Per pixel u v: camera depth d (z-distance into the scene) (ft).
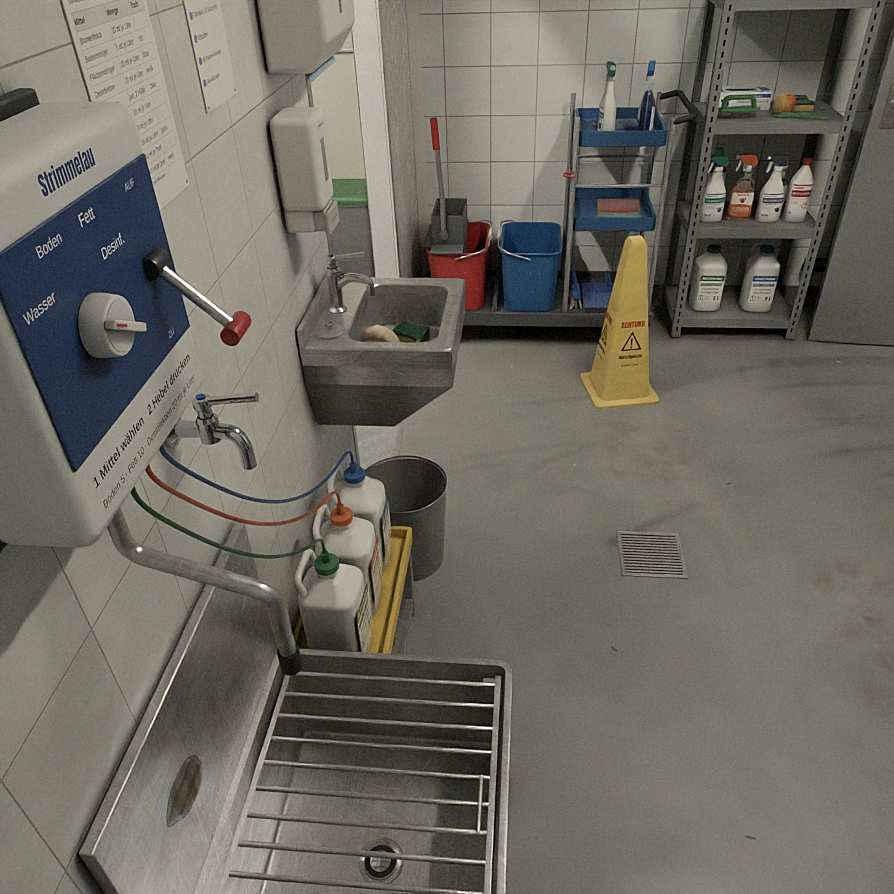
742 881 5.315
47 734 2.830
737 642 6.966
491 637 7.103
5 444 2.119
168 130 3.610
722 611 7.263
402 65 10.122
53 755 2.871
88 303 2.215
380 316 6.839
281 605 2.976
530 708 6.480
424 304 6.769
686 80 10.512
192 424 3.692
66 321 2.152
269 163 5.059
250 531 4.911
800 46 10.140
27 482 2.200
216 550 4.366
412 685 5.315
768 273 11.075
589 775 5.979
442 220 10.674
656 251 10.395
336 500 6.027
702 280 11.230
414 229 11.643
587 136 9.654
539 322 11.132
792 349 11.188
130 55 3.248
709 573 7.663
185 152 3.820
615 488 8.775
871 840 5.511
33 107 2.434
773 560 7.779
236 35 4.430
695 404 10.111
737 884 5.301
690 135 10.914
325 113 11.222
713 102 9.562
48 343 2.074
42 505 2.251
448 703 4.939
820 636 6.990
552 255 10.677
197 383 3.054
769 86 10.460
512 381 10.724
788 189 11.254
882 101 9.326
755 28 10.064
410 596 7.174
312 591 5.260
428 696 5.367
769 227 10.493
